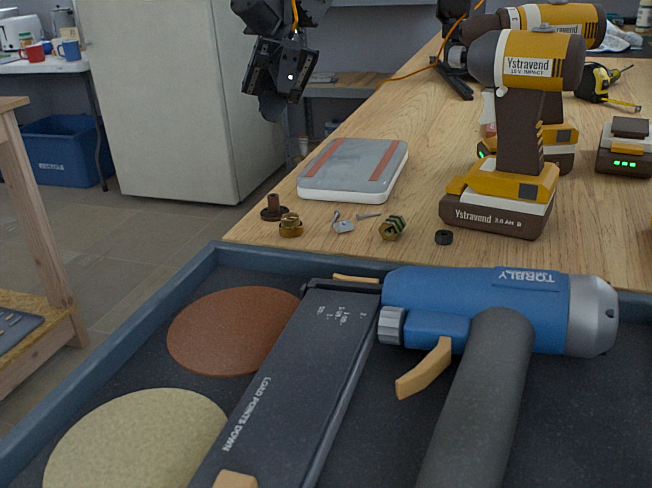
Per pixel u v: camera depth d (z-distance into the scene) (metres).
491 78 0.560
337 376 0.368
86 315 2.042
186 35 2.365
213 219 2.702
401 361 0.425
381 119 1.052
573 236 0.613
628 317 0.444
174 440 0.366
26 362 1.647
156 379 0.424
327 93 2.762
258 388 0.368
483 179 0.605
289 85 0.744
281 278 0.542
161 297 0.486
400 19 2.807
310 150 3.201
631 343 0.423
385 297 0.434
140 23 2.412
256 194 2.937
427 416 0.374
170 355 0.448
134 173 2.850
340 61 3.024
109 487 0.335
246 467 0.313
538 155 0.583
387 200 0.728
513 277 0.403
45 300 1.839
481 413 0.316
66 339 1.797
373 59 2.956
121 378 0.427
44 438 0.369
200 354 0.444
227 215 2.731
